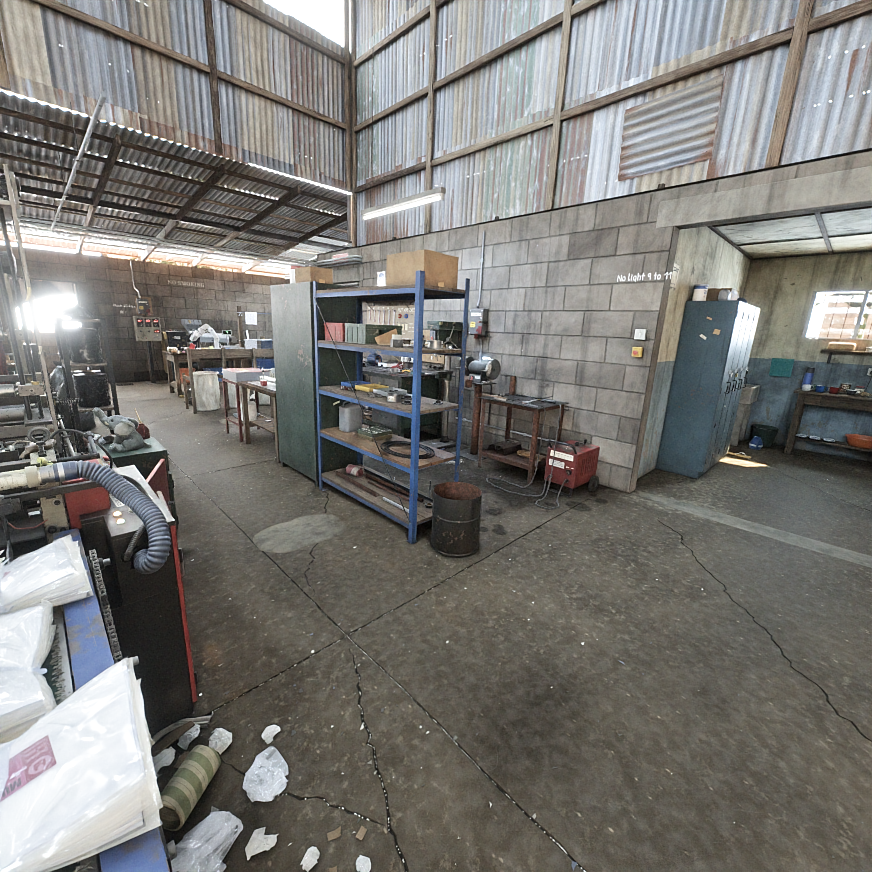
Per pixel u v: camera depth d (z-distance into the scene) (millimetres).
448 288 2547
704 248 4242
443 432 5135
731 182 2984
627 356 3677
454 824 1219
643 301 3517
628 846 1184
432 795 1292
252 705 1570
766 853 1181
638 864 1144
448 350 2655
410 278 2518
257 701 1587
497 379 4743
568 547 2825
